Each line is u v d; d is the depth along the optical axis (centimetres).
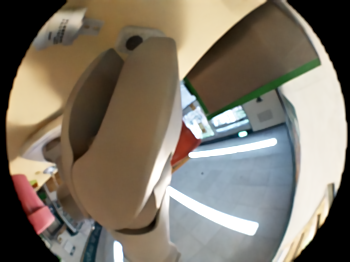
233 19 6.3
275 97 103.3
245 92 16.8
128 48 6.2
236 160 322.9
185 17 5.8
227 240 90.8
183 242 129.4
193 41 10.9
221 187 250.4
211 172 360.4
